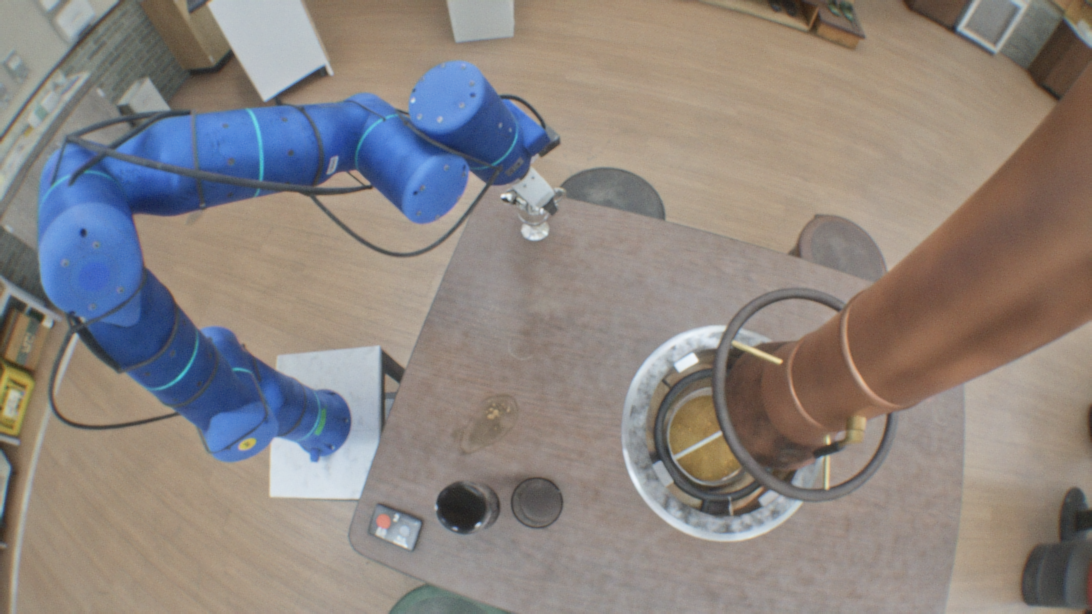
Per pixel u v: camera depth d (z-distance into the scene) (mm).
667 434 819
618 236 899
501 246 896
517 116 590
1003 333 175
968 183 1888
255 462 1403
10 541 1097
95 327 279
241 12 1613
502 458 730
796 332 804
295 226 1825
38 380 1524
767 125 2006
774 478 422
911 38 2552
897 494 659
